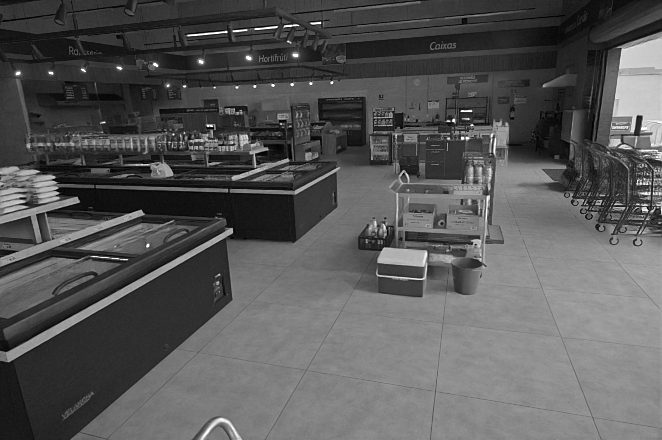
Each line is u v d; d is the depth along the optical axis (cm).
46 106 1637.8
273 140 1209.0
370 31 1638.3
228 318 359.3
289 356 301.9
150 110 2031.9
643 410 238.5
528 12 1467.2
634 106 1469.2
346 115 1751.2
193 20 482.0
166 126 1083.2
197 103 1946.4
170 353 311.0
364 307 369.7
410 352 301.4
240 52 1813.5
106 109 1911.0
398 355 298.4
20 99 1218.1
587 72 1091.3
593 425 229.1
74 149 695.4
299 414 245.2
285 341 321.2
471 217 404.1
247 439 228.2
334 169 670.3
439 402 250.7
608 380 264.4
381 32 1627.4
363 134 1706.6
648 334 312.8
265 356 303.0
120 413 251.3
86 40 1418.4
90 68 1436.5
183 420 243.8
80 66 1399.2
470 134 938.2
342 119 1717.7
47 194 304.5
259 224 548.8
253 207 544.6
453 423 234.1
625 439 219.1
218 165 706.4
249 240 565.4
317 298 390.1
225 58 1841.2
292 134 1192.4
